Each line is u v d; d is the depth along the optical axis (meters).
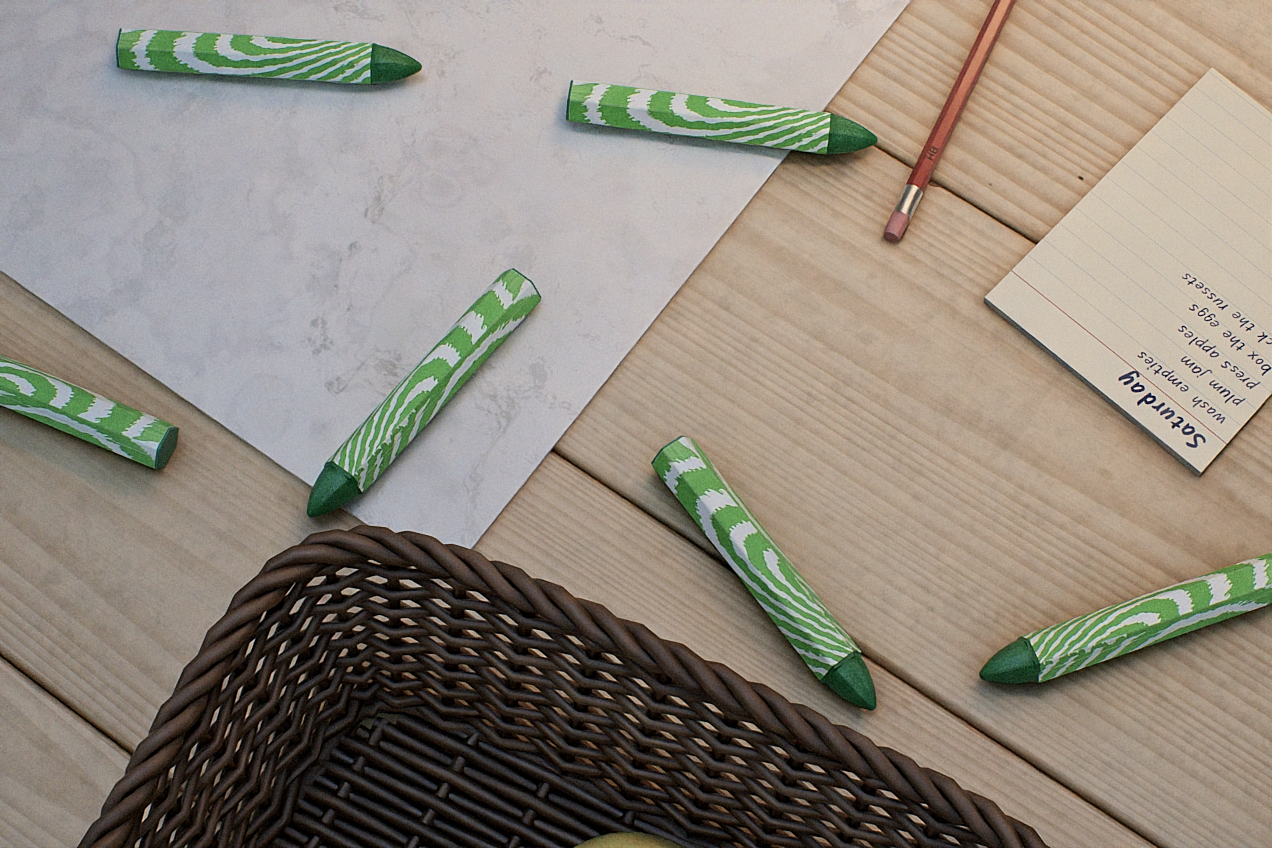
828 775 0.728
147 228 0.882
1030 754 0.810
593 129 0.907
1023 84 0.925
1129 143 0.916
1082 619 0.817
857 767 0.707
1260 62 0.935
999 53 0.931
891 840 0.736
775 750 0.732
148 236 0.881
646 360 0.868
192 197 0.889
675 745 0.751
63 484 0.840
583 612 0.722
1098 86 0.926
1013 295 0.880
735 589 0.832
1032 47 0.933
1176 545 0.844
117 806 0.690
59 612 0.819
